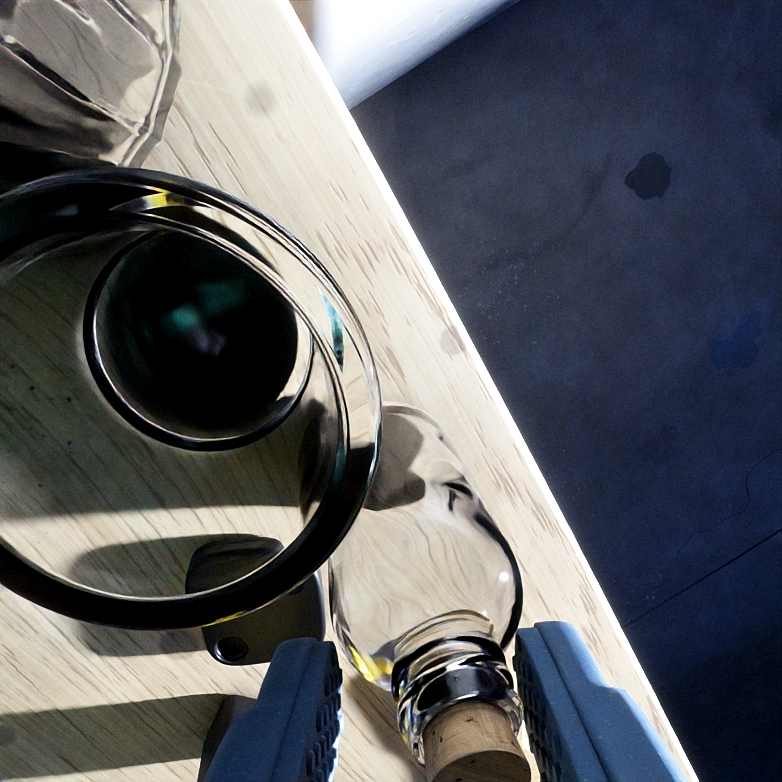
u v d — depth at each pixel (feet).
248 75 0.427
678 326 3.864
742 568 4.755
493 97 3.189
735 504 4.493
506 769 0.242
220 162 0.445
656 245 3.639
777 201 3.658
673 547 4.545
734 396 4.133
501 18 3.053
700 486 4.372
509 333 3.695
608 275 3.660
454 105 3.174
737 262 3.766
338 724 0.305
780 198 3.654
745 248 3.740
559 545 0.626
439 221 3.384
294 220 0.469
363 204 0.473
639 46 3.205
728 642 5.054
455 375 0.538
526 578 0.635
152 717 0.626
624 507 4.326
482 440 0.566
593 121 3.314
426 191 3.314
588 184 3.439
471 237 3.445
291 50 0.426
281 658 0.301
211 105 0.430
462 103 3.176
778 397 4.199
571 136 3.326
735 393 4.125
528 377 3.824
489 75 3.146
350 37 1.209
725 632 5.000
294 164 0.454
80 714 0.610
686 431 4.173
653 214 3.564
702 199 3.578
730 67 3.318
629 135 3.373
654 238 3.620
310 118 0.444
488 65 3.127
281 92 0.435
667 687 5.133
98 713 0.613
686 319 3.855
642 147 3.409
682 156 3.463
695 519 4.480
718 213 3.626
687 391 4.055
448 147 3.247
